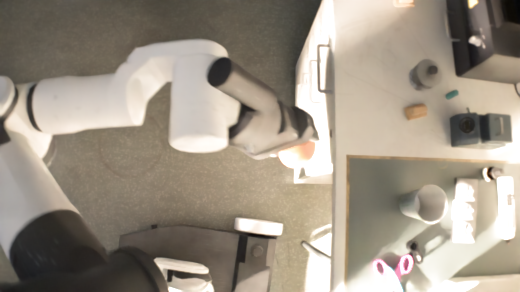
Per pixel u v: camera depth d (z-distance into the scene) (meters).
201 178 1.696
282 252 1.668
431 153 0.874
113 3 1.792
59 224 0.323
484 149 0.884
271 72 1.779
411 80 0.878
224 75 0.387
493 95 0.906
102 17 1.779
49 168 1.666
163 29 1.784
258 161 1.718
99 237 1.636
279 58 1.790
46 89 0.421
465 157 0.878
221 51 0.438
